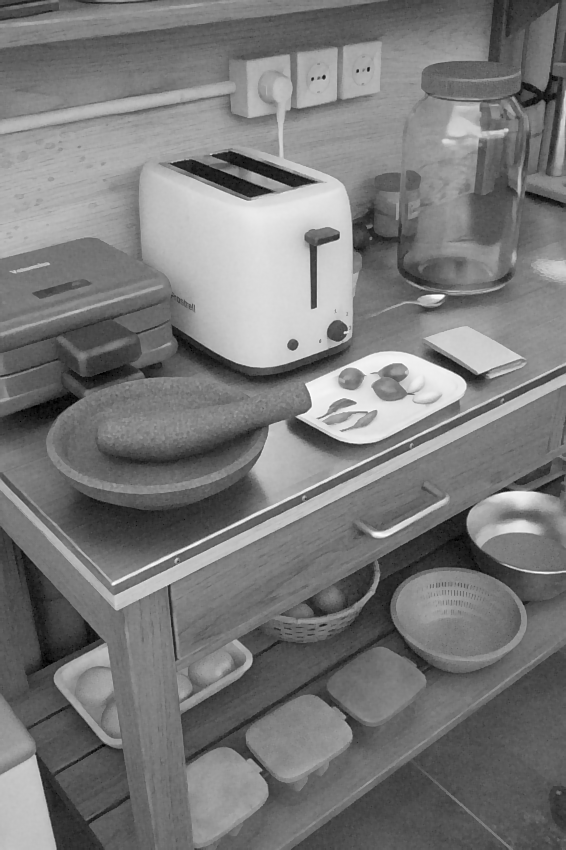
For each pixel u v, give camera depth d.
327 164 1.340
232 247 0.955
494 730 1.603
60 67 1.033
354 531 0.936
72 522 0.803
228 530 0.795
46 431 0.933
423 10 1.338
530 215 1.483
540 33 1.596
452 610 1.444
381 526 0.963
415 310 1.174
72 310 0.930
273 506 0.821
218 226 0.959
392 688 1.240
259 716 1.292
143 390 0.914
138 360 1.004
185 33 1.114
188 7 0.900
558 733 1.596
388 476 0.935
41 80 1.026
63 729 1.276
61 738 1.263
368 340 1.102
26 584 1.376
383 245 1.375
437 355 1.067
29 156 1.052
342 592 1.444
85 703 1.305
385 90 1.354
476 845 1.416
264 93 1.156
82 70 1.051
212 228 0.968
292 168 1.051
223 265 0.974
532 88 1.634
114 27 0.861
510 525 1.587
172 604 0.809
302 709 1.211
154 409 0.911
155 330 1.004
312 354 1.035
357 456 0.887
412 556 1.586
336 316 1.035
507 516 1.584
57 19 0.826
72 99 1.057
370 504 0.935
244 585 0.859
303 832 1.139
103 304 0.950
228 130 1.208
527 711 1.638
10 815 0.846
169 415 0.830
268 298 0.971
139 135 1.129
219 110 1.187
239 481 0.853
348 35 1.271
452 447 0.988
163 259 1.072
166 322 1.016
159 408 0.912
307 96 1.215
